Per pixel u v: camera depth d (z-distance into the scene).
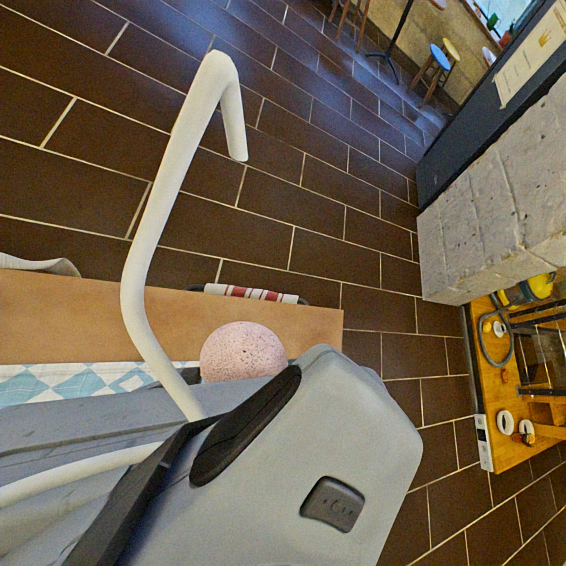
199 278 1.004
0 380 0.204
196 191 1.097
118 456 0.062
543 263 1.289
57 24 0.977
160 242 0.963
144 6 1.211
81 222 0.847
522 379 2.960
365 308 1.458
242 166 1.264
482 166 1.464
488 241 1.333
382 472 0.076
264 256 1.191
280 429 0.055
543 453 2.124
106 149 0.950
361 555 0.070
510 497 1.713
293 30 1.837
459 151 1.695
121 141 0.986
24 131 0.831
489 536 1.497
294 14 1.902
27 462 0.086
